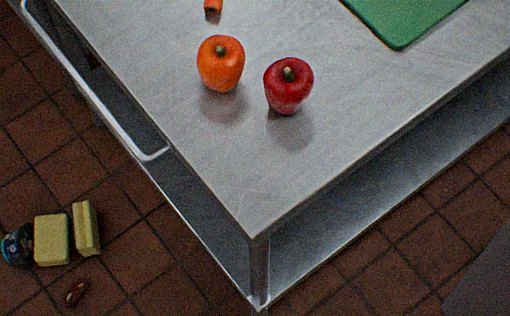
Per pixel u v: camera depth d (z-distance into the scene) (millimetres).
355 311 2188
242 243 2004
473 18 1480
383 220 2291
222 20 1482
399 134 1409
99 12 1490
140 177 2348
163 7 1494
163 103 1414
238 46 1360
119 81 1446
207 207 2042
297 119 1401
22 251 2176
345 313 2186
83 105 2442
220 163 1368
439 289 2211
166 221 2294
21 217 2301
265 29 1474
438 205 2308
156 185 2069
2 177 2350
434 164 2086
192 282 2223
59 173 2354
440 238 2269
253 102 1414
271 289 1958
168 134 1391
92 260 2249
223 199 1343
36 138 2399
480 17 1481
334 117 1402
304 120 1400
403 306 2193
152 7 1494
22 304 2201
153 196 2324
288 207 1336
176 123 1399
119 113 2150
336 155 1373
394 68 1440
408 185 2063
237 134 1390
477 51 1453
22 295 2211
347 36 1467
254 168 1364
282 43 1462
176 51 1456
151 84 1430
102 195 2326
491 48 1455
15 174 2354
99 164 2365
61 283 2224
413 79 1431
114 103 2162
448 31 1470
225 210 1349
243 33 1470
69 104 2444
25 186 2339
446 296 2203
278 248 1999
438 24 1476
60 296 2209
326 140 1384
